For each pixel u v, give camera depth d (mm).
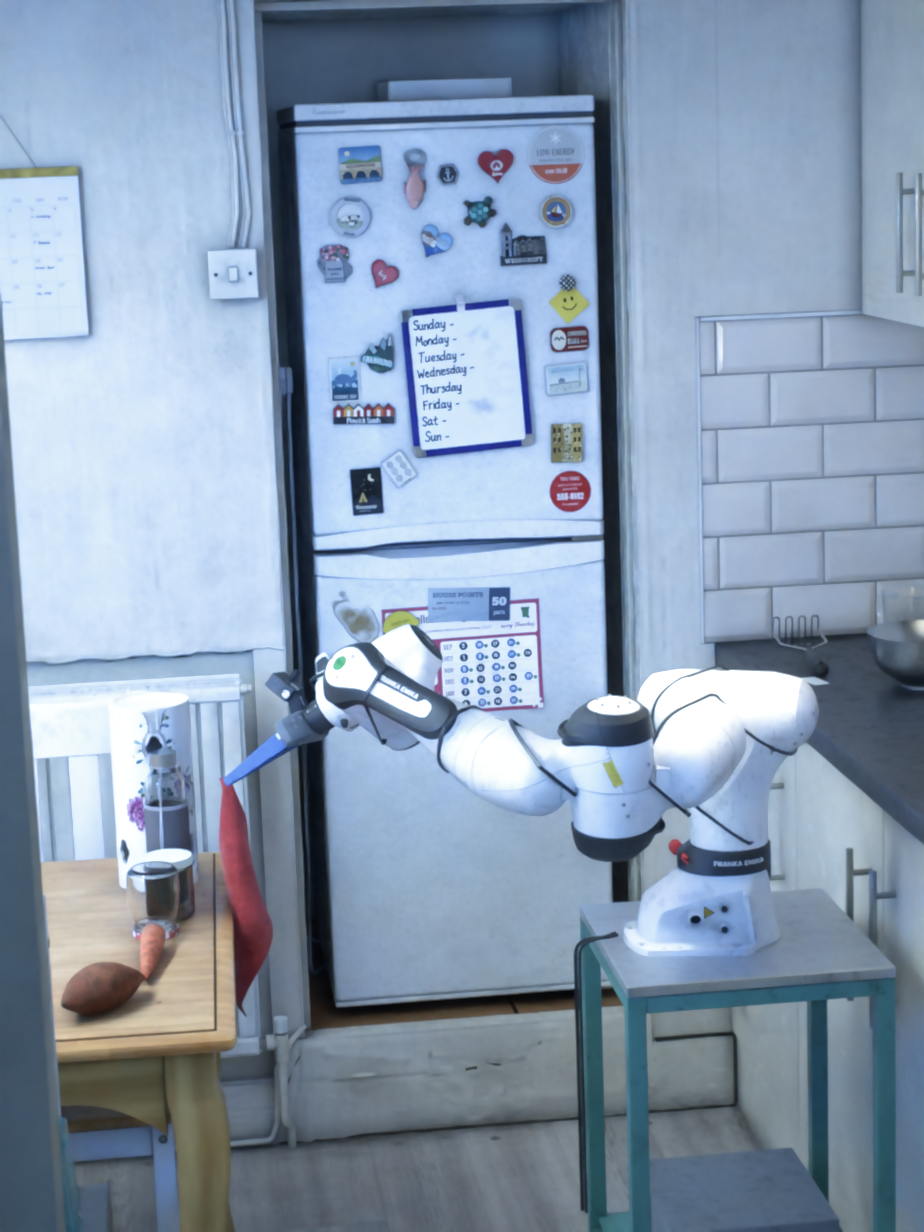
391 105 4414
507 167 4455
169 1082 3136
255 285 4331
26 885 1398
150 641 4454
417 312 4480
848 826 3832
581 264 4511
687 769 3197
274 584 4462
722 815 3453
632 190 4418
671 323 4470
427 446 4530
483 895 4707
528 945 4737
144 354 4360
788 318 4503
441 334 4496
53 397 4352
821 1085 3777
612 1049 4699
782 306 4492
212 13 4269
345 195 4434
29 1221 1434
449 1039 4657
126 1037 3114
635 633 4608
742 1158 3720
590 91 4745
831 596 4606
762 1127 4565
